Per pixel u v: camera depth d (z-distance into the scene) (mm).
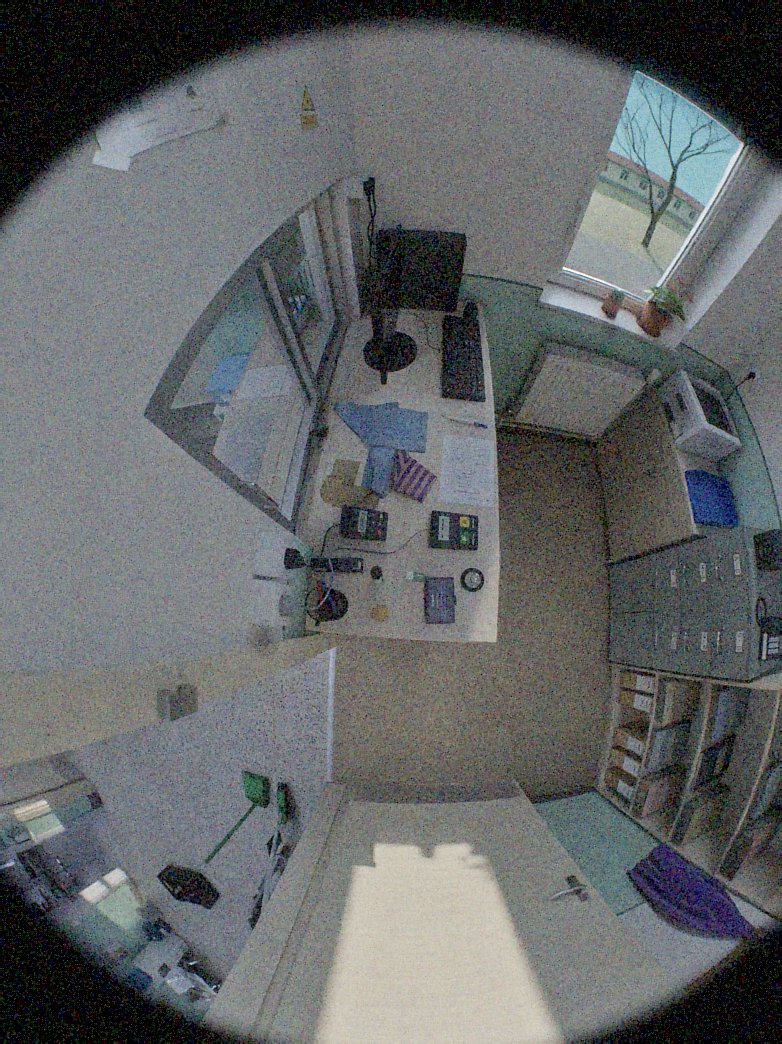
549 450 1929
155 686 206
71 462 121
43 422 86
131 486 193
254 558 457
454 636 724
